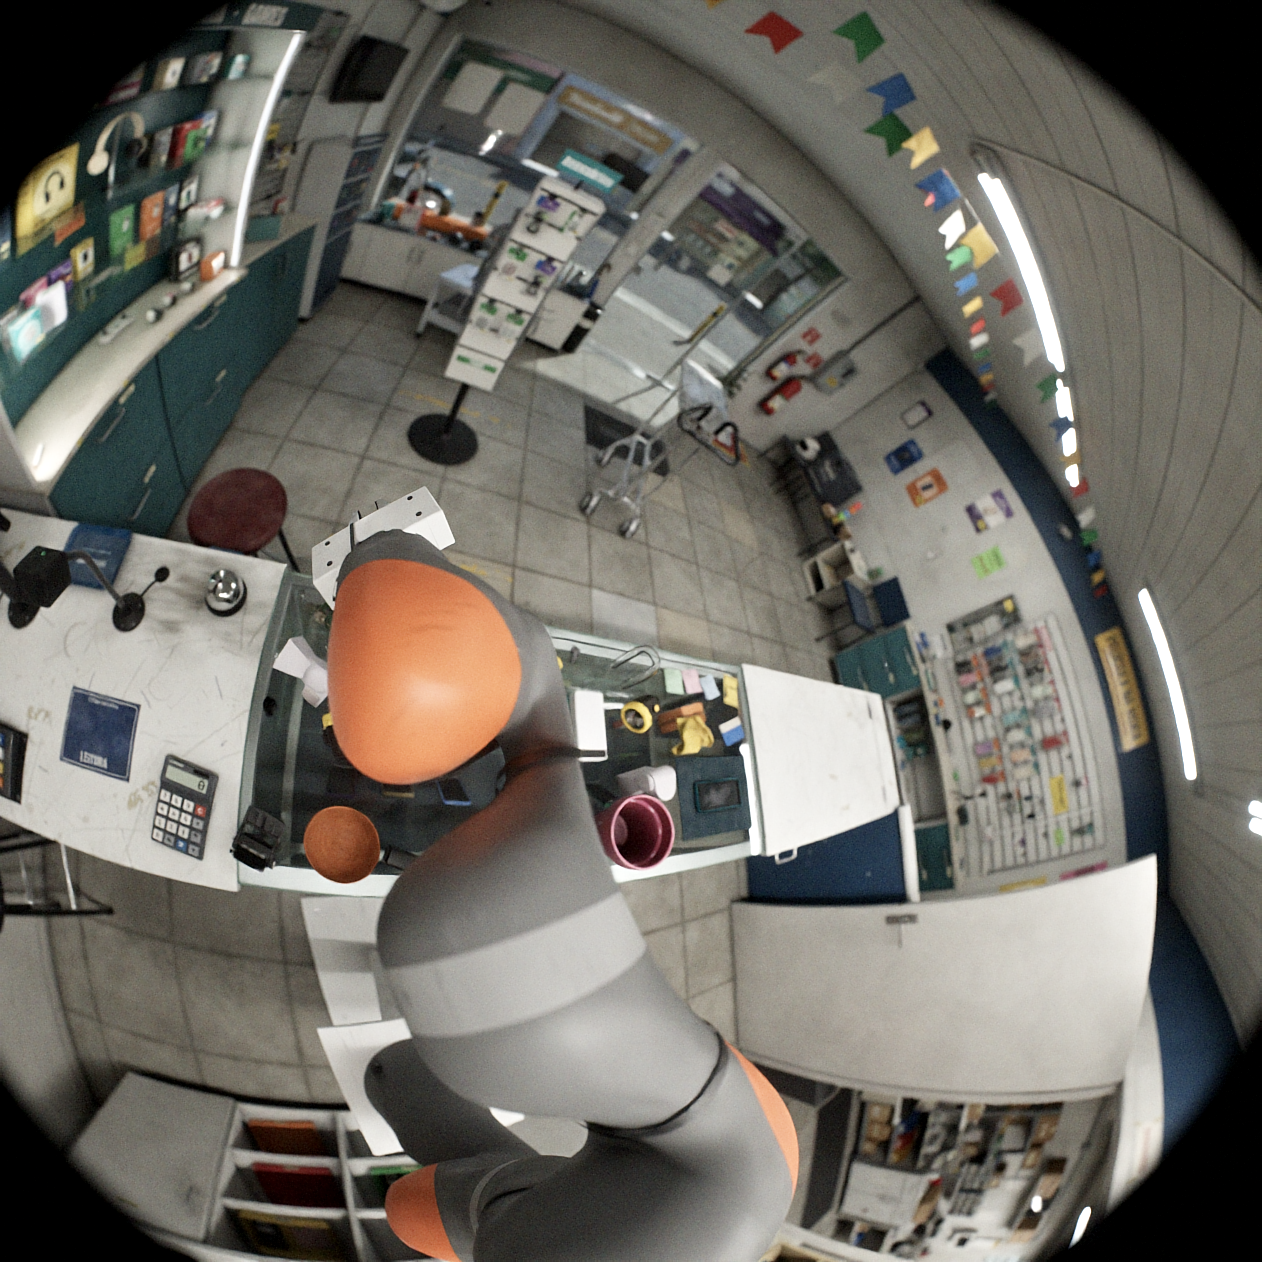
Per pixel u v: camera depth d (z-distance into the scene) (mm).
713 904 1989
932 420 3143
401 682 187
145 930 609
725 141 1489
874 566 3700
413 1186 157
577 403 2927
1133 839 1213
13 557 213
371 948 1100
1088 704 1805
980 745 2492
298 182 877
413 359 2177
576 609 2200
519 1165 165
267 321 1238
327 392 1748
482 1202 119
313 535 1520
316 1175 334
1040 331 956
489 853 164
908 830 1516
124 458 616
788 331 3164
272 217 754
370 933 1123
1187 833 684
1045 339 895
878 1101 1758
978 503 2764
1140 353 366
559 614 2127
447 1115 326
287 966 900
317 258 1378
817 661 3513
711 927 1925
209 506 758
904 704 3235
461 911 140
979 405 2670
